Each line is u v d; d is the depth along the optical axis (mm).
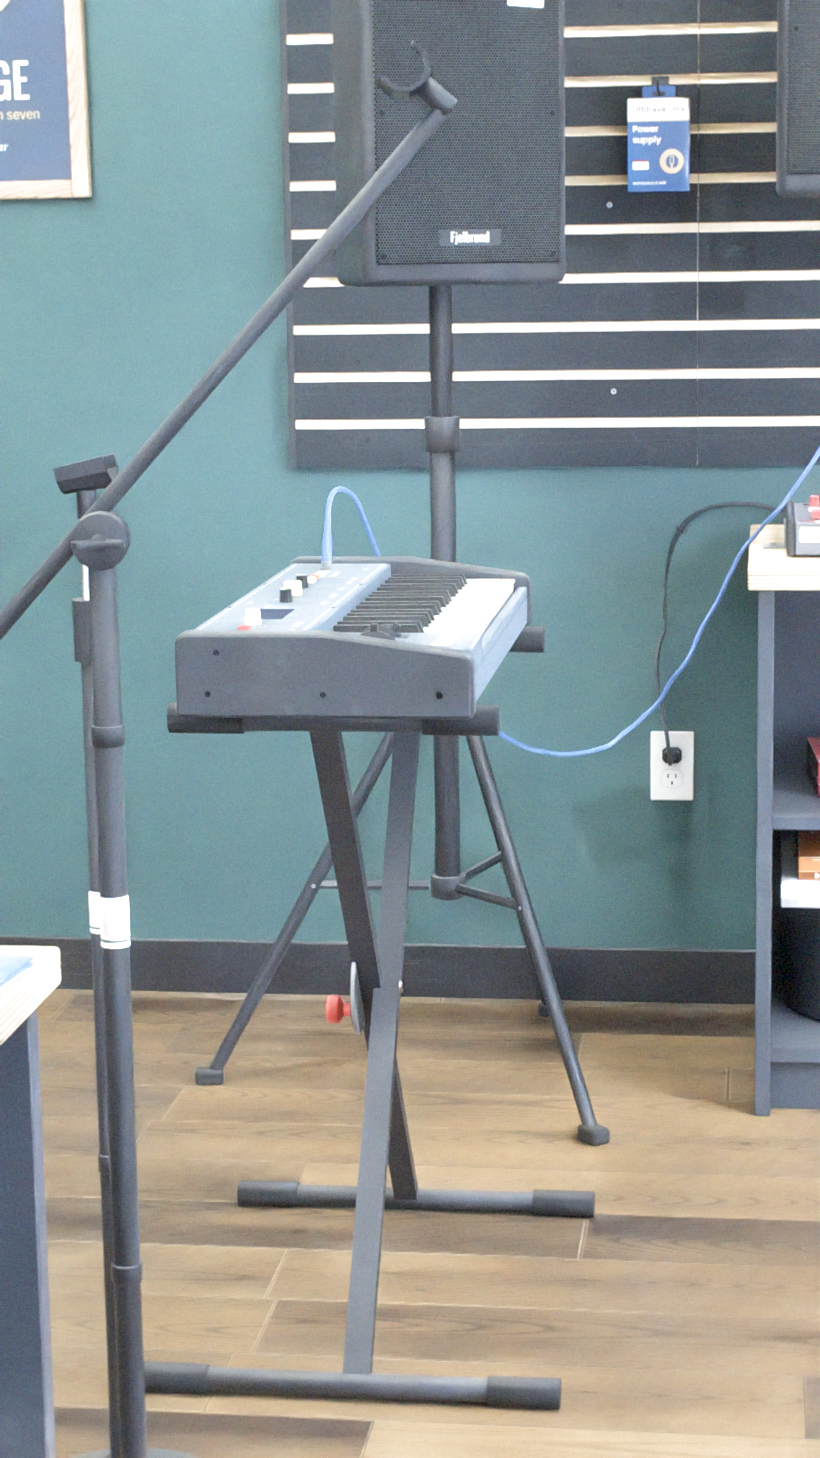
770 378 4176
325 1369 2958
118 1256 2110
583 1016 4311
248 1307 3137
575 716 4331
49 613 4419
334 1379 2870
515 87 3645
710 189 4137
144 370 4325
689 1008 4347
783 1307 3112
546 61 3653
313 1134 3752
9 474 4386
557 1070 4028
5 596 4424
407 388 4254
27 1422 1718
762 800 3717
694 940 4370
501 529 4293
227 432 4325
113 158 4271
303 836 4428
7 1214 1694
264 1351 3010
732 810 4324
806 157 3797
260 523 4344
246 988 4473
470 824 4386
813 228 4140
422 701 2673
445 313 3792
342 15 3656
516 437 4245
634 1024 4262
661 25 4104
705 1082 3959
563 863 4377
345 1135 3745
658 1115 3811
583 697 4324
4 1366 1713
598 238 4173
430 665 2666
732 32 4091
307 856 4433
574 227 4189
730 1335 3034
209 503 4350
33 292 4327
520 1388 2839
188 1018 4335
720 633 4276
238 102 4229
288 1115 3837
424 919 4425
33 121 4268
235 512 4347
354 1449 2759
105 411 4346
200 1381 2883
